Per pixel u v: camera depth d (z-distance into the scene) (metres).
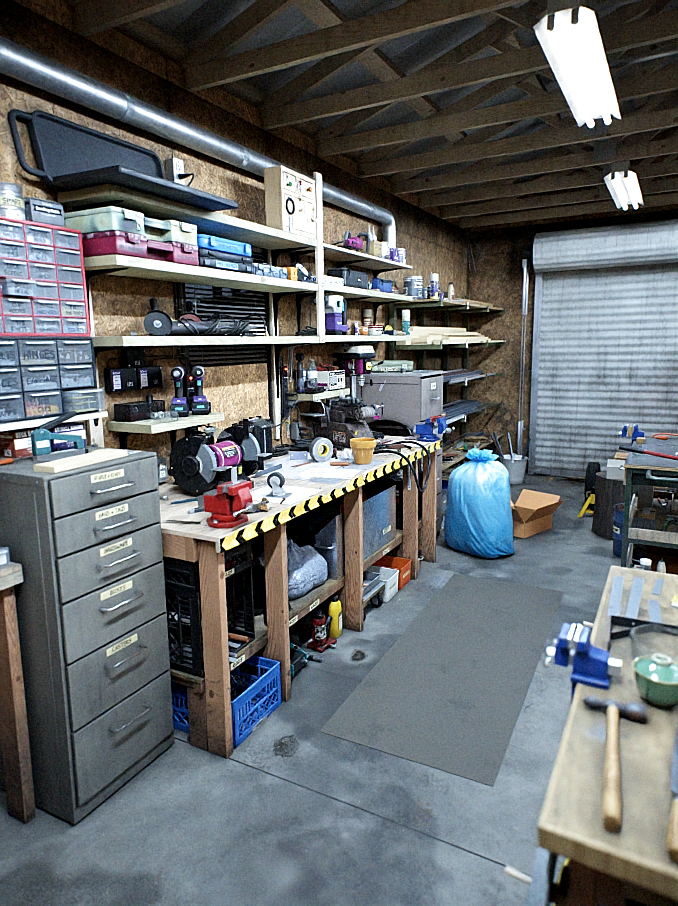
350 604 3.257
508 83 3.966
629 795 0.988
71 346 2.379
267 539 2.548
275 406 3.752
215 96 3.138
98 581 1.982
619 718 1.183
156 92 2.796
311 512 3.931
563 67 2.613
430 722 2.482
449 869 1.809
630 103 5.172
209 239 2.722
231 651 2.453
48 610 1.884
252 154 3.229
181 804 2.076
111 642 2.054
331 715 2.541
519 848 1.880
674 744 1.096
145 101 2.744
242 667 2.926
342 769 2.224
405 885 1.759
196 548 2.192
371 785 2.144
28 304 2.155
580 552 4.414
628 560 3.757
